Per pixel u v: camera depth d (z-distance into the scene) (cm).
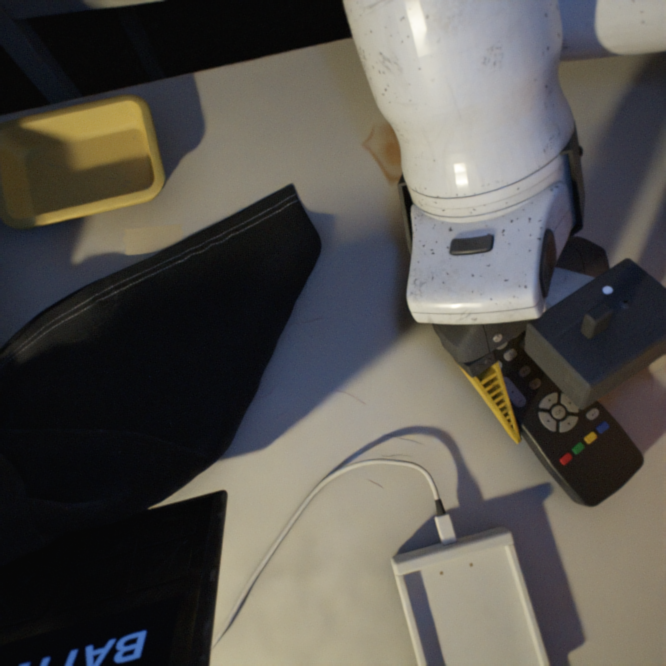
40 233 47.7
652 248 47.8
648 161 49.3
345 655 41.8
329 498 43.9
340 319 46.5
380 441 44.7
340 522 43.6
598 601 42.7
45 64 62.2
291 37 153.8
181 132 49.5
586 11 24.8
